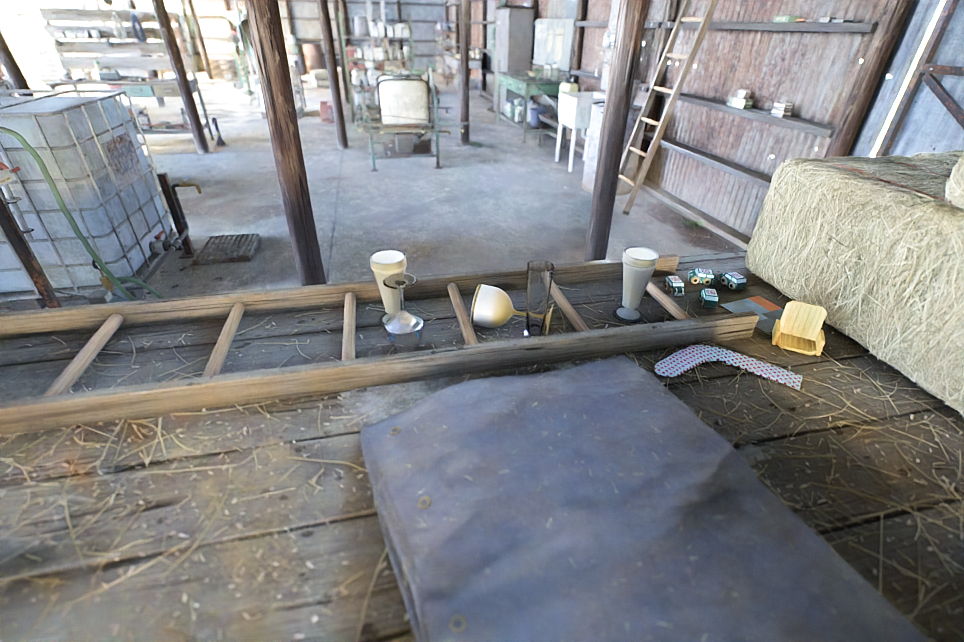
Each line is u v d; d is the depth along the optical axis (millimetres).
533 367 1069
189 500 757
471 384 919
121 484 781
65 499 749
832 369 1085
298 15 15545
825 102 3252
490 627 540
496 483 697
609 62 5743
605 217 2920
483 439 774
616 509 663
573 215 4571
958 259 918
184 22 14802
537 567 607
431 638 528
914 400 994
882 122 2904
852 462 854
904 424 940
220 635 590
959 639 603
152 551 684
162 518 729
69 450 839
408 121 5600
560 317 1256
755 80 3829
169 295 3105
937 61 2698
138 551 684
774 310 1304
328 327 1193
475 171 5861
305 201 2462
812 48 3316
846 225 1140
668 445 764
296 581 654
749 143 3958
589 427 810
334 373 957
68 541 694
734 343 1166
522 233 4151
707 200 4535
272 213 4446
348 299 1222
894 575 677
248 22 2164
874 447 886
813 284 1244
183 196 4822
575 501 674
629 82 2516
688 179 4785
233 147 6690
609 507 667
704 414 950
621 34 2409
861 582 608
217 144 6746
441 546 621
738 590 577
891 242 1032
